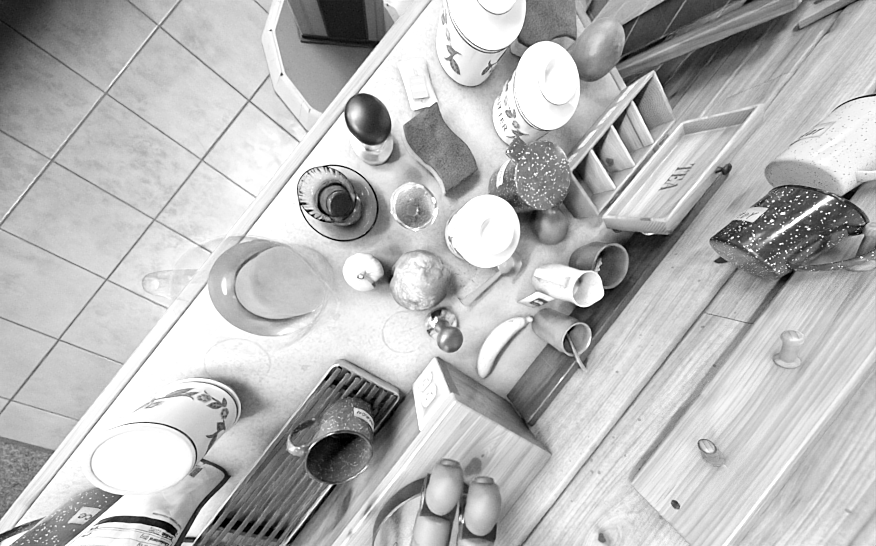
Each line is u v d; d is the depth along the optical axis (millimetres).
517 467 369
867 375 217
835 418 217
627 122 419
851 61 403
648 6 612
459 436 325
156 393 338
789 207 261
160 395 299
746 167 432
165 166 935
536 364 503
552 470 376
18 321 912
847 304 242
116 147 887
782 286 288
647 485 273
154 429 255
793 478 219
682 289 390
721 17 543
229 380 360
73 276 928
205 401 306
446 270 378
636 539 268
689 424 277
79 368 992
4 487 1002
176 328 328
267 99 977
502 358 493
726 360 286
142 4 831
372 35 795
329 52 804
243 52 928
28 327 925
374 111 264
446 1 270
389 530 280
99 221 916
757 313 304
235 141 977
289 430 378
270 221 332
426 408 356
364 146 323
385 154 338
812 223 250
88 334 977
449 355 457
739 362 276
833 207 242
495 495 89
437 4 333
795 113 423
